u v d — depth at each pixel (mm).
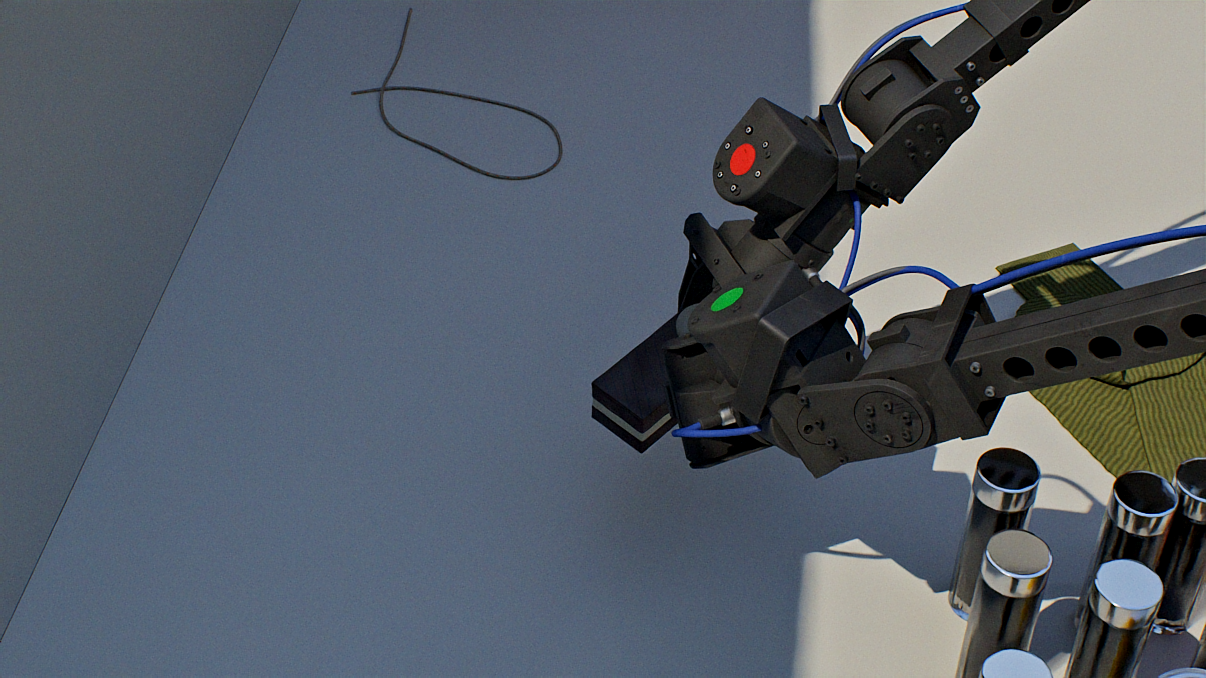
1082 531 1346
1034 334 971
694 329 1068
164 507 1361
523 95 1794
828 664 1249
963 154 1718
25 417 1274
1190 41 1876
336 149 1721
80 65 1325
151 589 1299
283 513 1357
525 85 1807
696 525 1349
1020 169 1700
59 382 1333
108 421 1433
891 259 1595
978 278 1575
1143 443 1409
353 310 1539
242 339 1509
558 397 1456
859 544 1335
